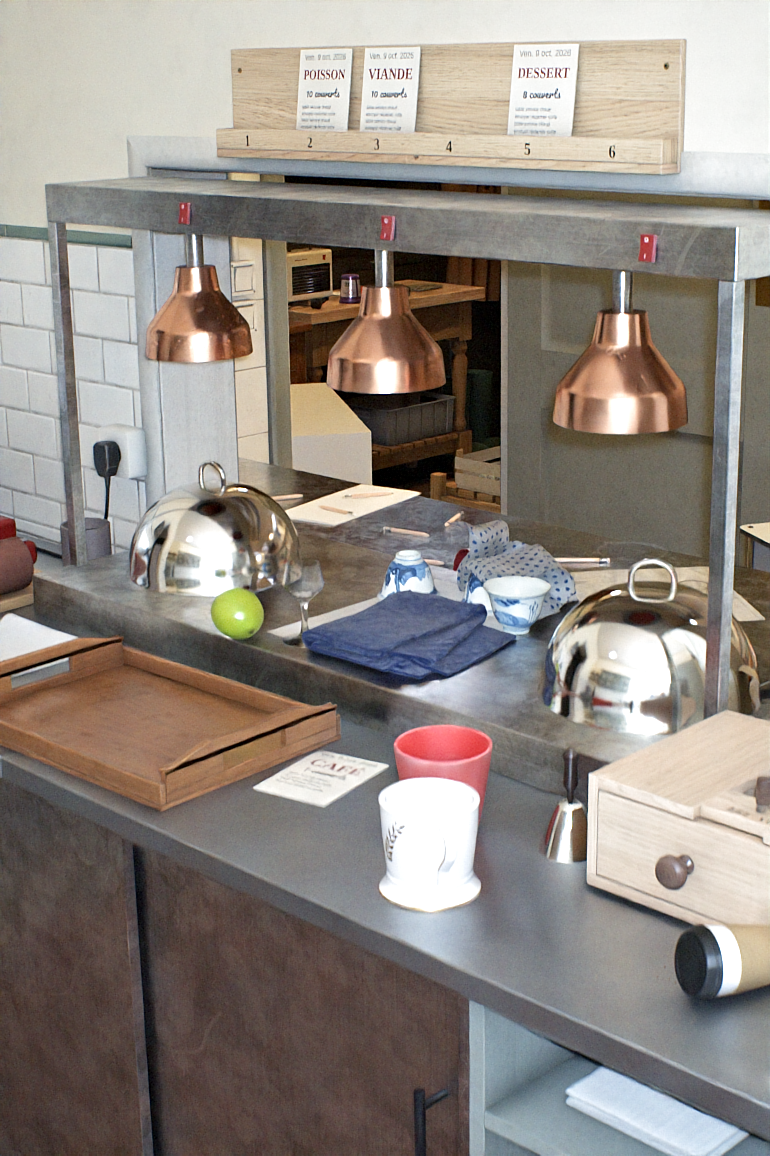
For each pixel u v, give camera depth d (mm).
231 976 2021
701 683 1993
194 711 2242
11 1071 2398
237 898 1979
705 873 1649
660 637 2002
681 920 1694
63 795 2036
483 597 2433
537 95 2106
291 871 1811
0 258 3011
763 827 1606
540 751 1990
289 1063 1977
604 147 2025
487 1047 1655
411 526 3143
